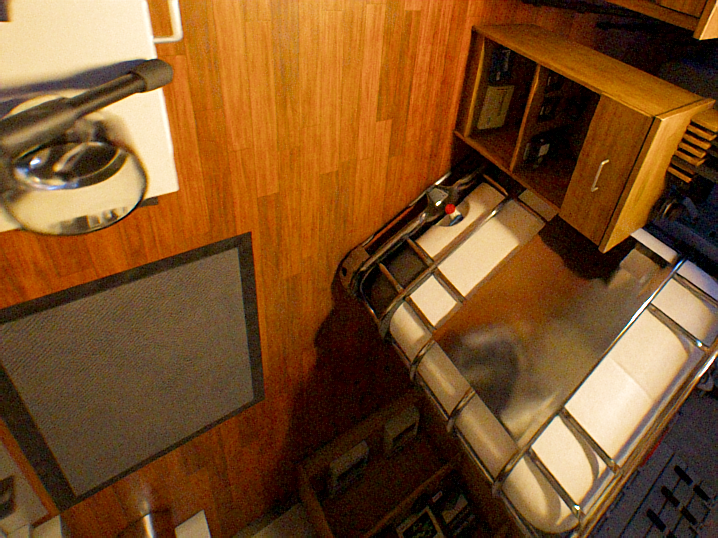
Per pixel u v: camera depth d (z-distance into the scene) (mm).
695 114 1293
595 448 1187
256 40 1133
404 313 1577
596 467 1205
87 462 1409
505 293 1505
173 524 1763
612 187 1284
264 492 2219
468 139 1777
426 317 1527
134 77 358
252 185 1329
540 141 1601
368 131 1531
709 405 3378
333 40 1277
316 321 1841
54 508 1416
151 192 444
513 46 1484
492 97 1748
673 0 1060
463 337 1437
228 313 1500
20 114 280
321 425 2274
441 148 1840
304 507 2375
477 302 1504
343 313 1939
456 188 1885
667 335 1356
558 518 1166
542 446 1232
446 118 1770
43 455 1298
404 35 1436
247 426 1872
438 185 1880
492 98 1751
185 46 1033
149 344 1352
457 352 1410
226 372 1629
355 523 2349
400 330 1565
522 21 1793
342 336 2017
